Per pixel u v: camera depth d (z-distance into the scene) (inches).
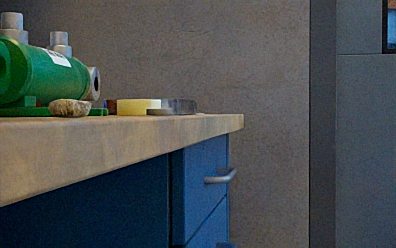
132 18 53.90
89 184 29.15
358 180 56.49
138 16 53.81
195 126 24.58
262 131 52.54
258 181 52.75
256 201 52.84
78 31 54.69
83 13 54.56
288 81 52.06
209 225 37.54
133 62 54.03
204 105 53.22
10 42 18.09
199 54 53.12
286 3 51.85
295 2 51.73
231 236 53.28
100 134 12.34
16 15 18.93
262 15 52.19
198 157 33.04
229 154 53.04
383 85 55.84
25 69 18.06
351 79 56.25
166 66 53.60
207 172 36.60
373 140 56.15
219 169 40.62
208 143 37.01
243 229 53.10
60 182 10.21
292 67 51.97
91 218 29.19
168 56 53.54
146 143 16.27
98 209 29.13
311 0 51.61
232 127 40.02
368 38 55.89
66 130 10.48
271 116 52.38
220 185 43.34
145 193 28.75
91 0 54.40
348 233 56.80
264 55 52.28
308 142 51.99
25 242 29.74
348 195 56.67
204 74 53.12
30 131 9.03
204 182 35.26
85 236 29.27
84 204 29.22
